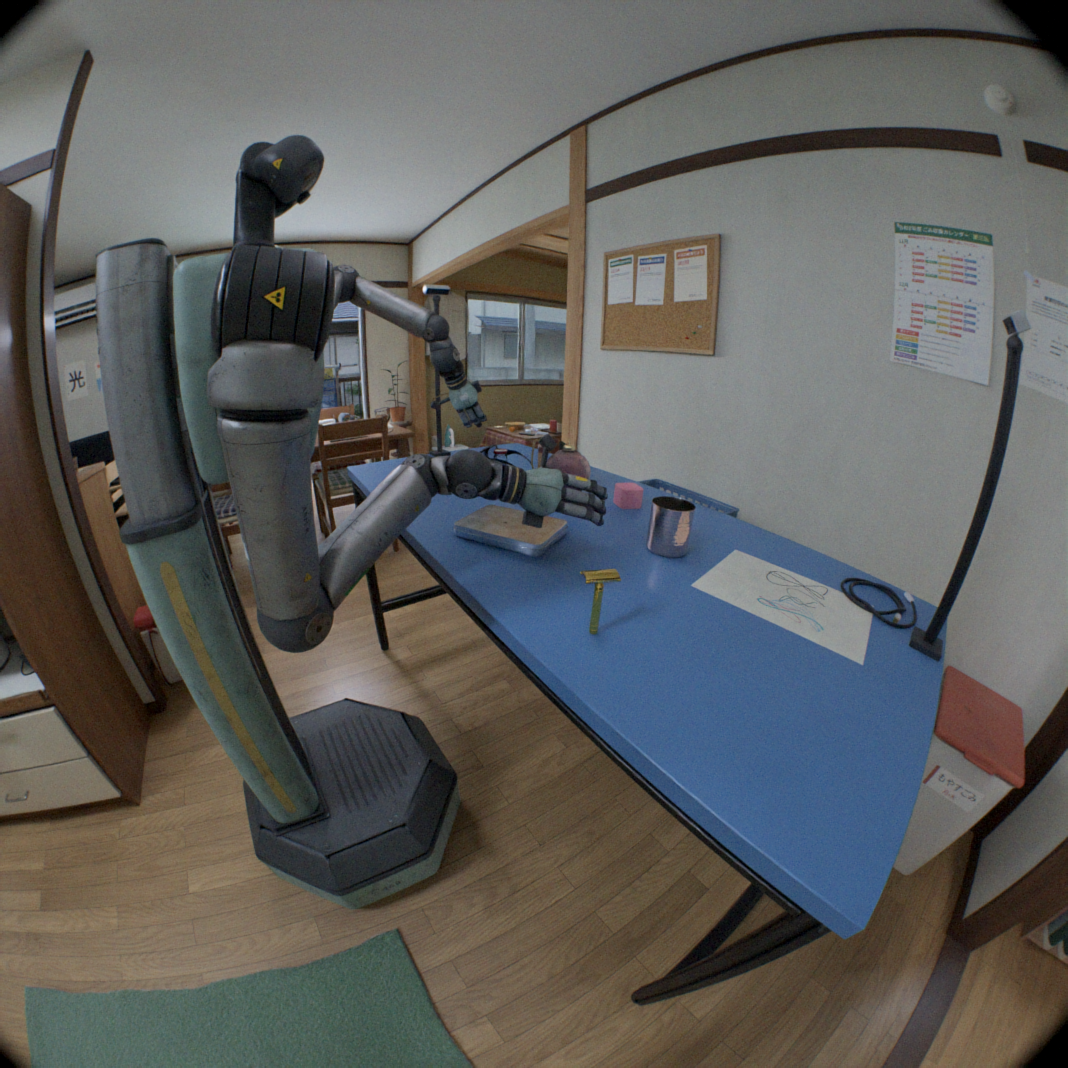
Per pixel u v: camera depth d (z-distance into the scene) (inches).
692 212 43.80
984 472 23.63
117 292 10.14
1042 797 13.05
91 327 76.87
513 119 51.34
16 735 17.90
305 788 25.73
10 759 17.19
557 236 127.29
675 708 15.27
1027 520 19.88
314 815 26.37
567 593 23.48
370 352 142.01
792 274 36.17
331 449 82.21
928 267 22.14
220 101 28.27
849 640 18.41
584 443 77.57
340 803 28.46
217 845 28.91
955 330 22.30
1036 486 18.45
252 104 32.40
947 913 15.87
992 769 16.15
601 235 58.93
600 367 68.79
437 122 51.13
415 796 30.15
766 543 30.58
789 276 36.60
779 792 11.03
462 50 30.78
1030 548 19.83
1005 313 16.71
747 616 21.14
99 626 34.46
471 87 40.61
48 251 17.14
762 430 46.58
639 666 17.72
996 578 23.70
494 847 34.40
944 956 11.76
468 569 25.88
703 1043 14.66
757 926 23.80
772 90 25.10
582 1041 16.59
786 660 17.48
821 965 17.95
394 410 146.47
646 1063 14.00
